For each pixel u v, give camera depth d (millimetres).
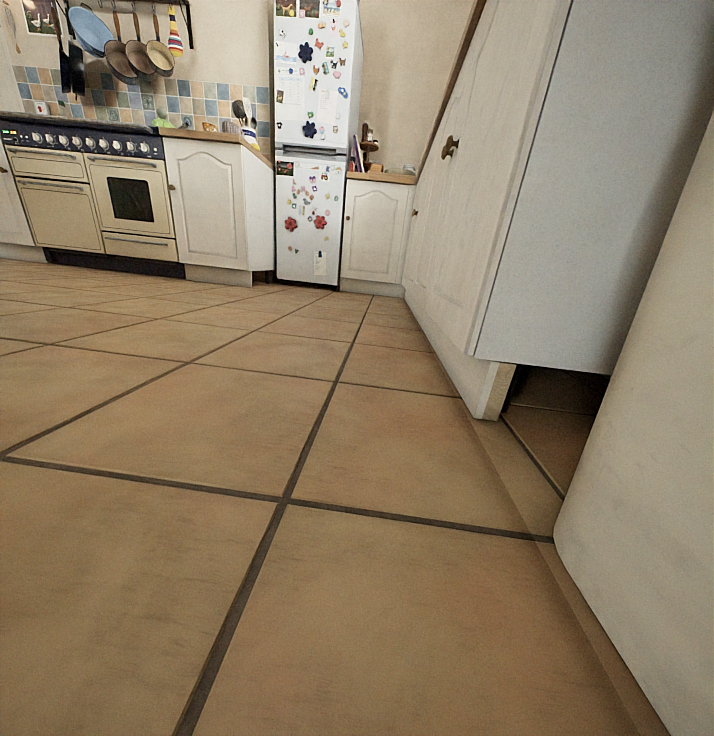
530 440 480
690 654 164
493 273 432
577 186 381
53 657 177
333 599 224
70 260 2135
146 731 154
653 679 183
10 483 292
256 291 1921
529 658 202
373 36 2271
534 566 267
